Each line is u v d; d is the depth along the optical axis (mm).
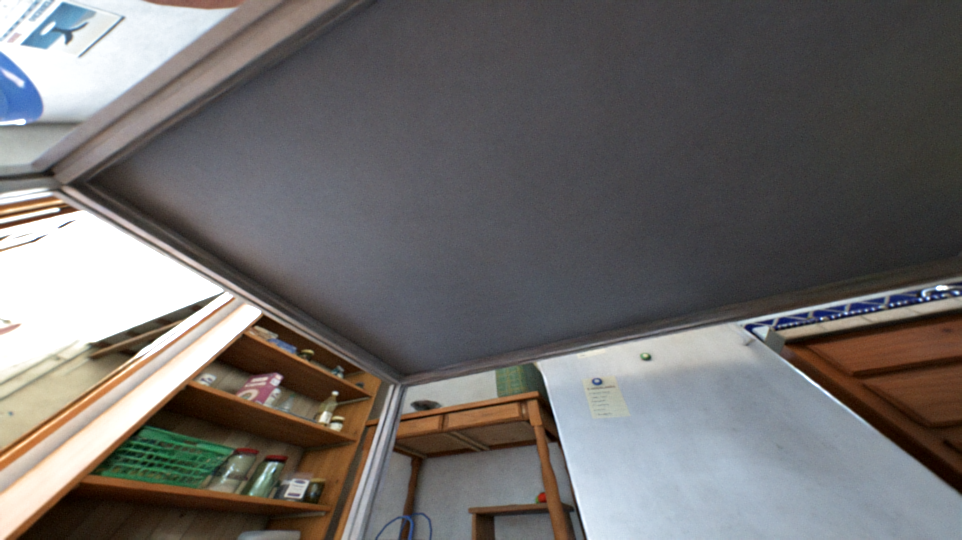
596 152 521
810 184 572
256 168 535
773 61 428
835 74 440
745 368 830
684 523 618
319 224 626
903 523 514
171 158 520
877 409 732
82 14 925
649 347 1007
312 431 1503
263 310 772
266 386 1386
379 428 954
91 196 535
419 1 377
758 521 580
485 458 1553
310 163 530
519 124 486
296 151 514
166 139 497
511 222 628
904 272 733
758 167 545
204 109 464
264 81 438
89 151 469
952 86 454
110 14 969
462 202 592
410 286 772
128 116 441
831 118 485
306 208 597
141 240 599
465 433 1362
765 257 712
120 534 1027
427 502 1478
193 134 491
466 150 516
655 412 824
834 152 527
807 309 1560
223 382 1510
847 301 1513
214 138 496
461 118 478
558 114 476
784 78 443
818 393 717
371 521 743
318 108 465
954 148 524
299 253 685
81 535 960
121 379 1215
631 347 1035
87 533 971
